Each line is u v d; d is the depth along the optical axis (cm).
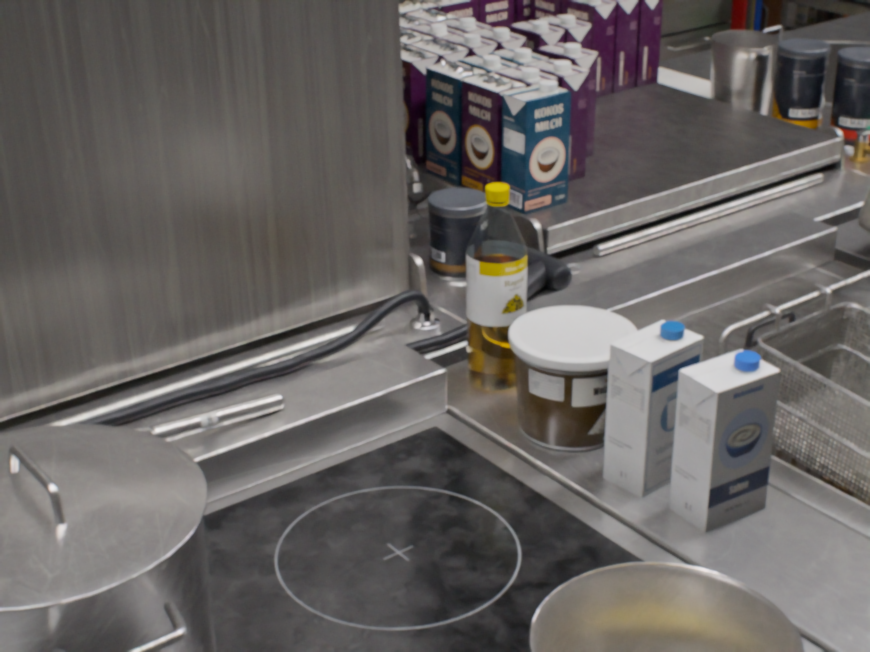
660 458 170.0
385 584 155.0
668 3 556.1
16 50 170.7
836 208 256.3
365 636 146.9
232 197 195.8
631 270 216.9
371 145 207.6
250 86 192.1
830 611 150.0
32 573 119.0
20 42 170.7
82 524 124.5
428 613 150.3
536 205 237.7
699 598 136.0
